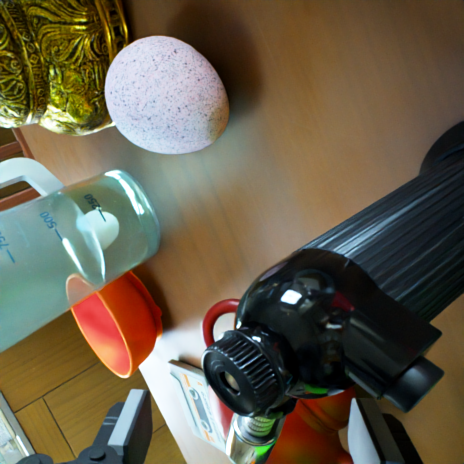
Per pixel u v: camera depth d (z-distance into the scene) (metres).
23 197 0.896
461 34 0.163
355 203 0.229
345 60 0.200
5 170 0.396
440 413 0.248
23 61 0.290
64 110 0.322
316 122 0.226
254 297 0.121
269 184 0.270
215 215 0.324
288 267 0.121
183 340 0.460
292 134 0.240
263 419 0.152
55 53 0.292
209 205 0.324
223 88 0.243
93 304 0.544
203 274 0.373
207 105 0.234
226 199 0.307
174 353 0.493
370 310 0.111
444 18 0.165
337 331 0.110
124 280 0.464
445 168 0.153
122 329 0.438
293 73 0.223
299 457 0.253
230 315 0.369
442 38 0.168
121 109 0.248
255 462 0.170
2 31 0.280
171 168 0.340
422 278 0.122
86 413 2.130
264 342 0.112
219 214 0.320
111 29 0.296
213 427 0.477
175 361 0.488
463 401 0.233
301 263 0.120
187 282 0.400
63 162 0.491
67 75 0.300
